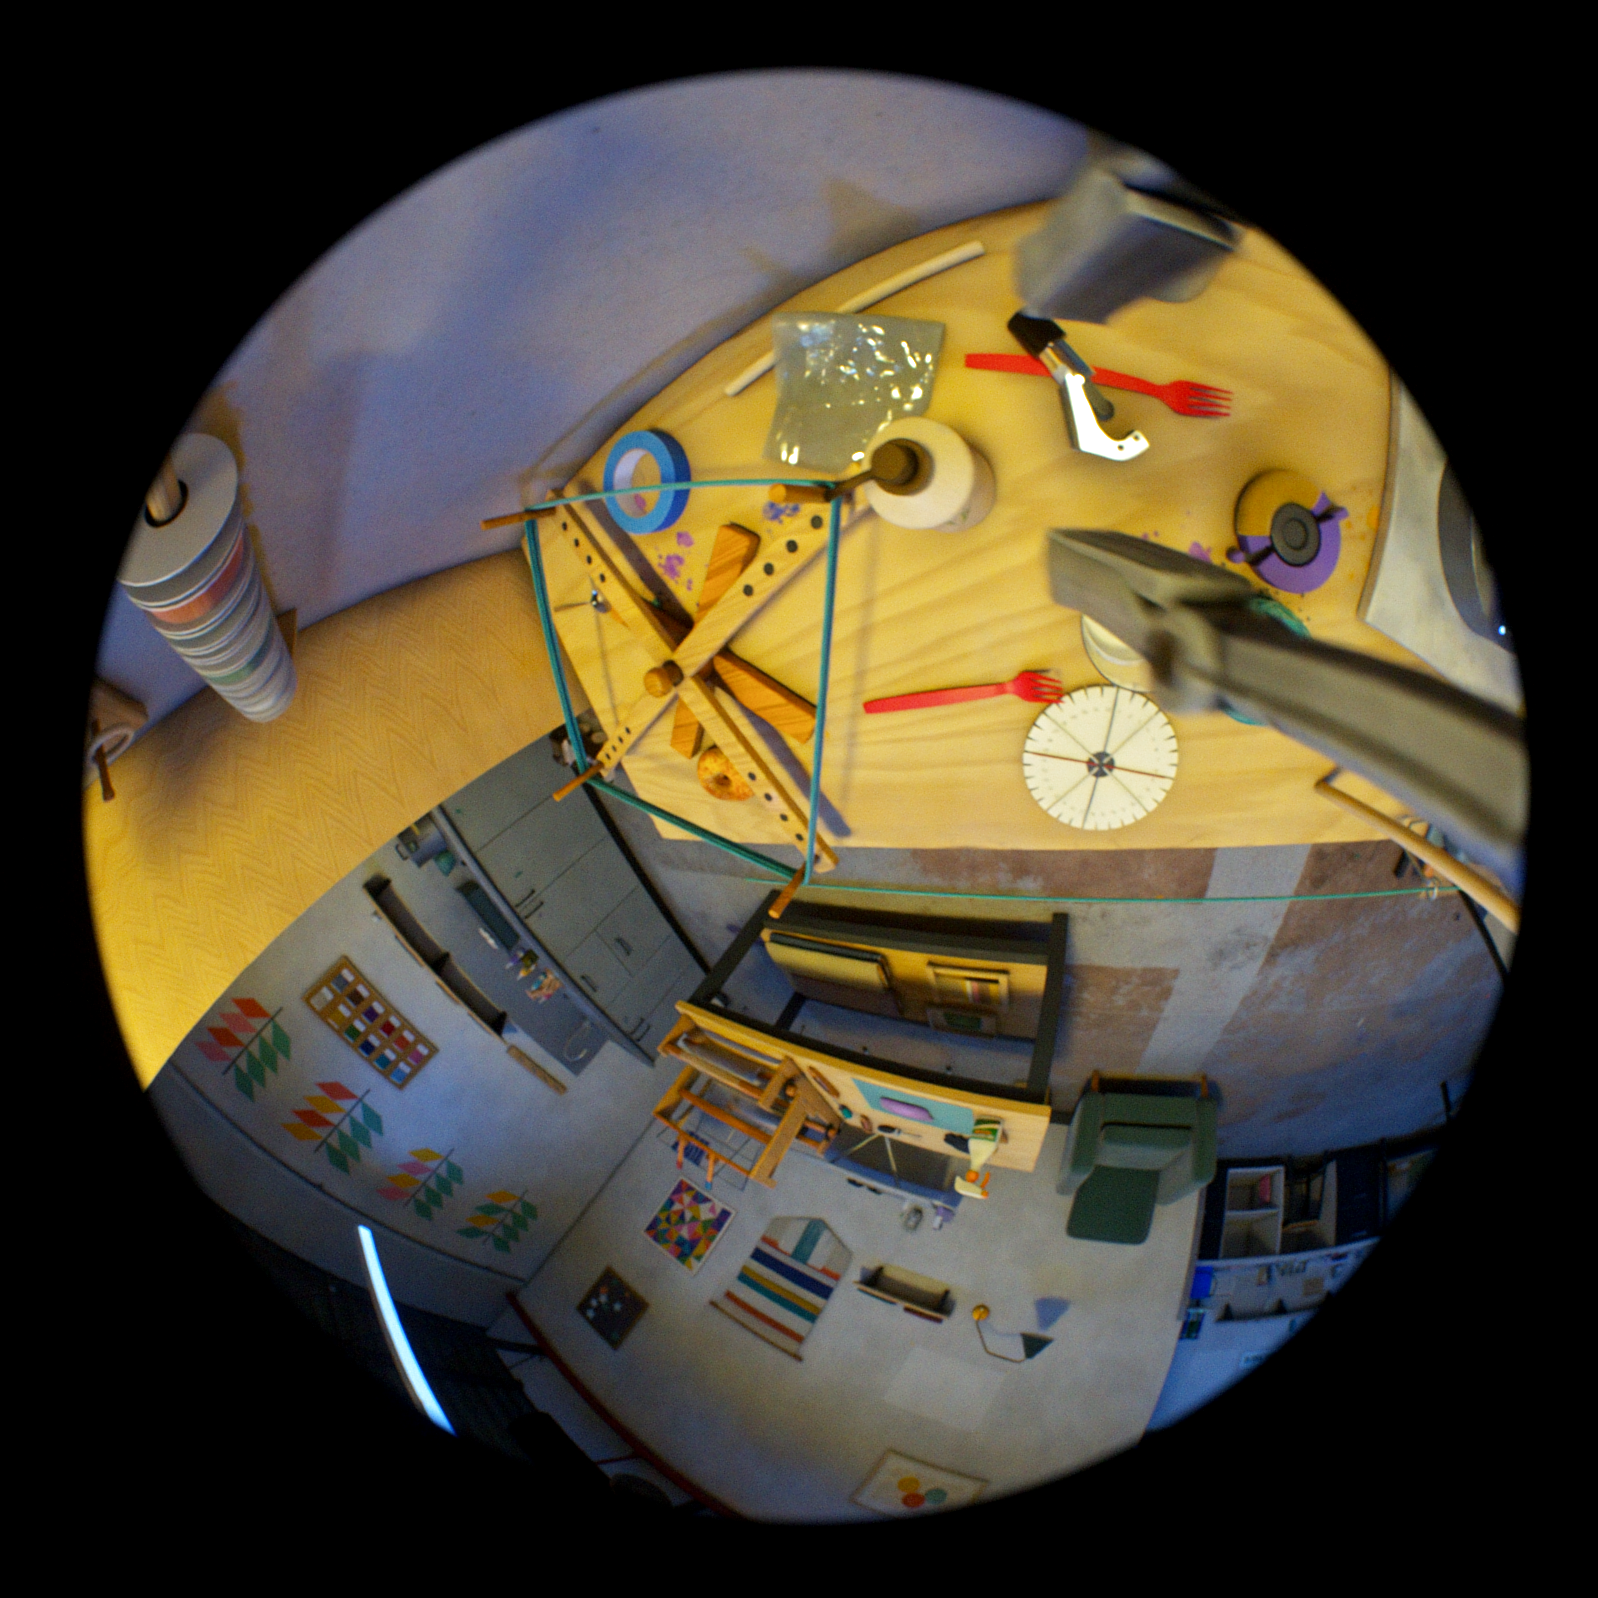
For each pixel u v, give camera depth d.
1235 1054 1.232
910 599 0.357
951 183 0.093
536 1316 1.397
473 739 0.532
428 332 0.105
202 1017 0.604
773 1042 1.305
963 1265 1.526
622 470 0.382
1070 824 0.387
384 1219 1.080
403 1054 1.596
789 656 0.450
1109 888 1.209
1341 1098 0.914
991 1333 1.088
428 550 0.384
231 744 0.228
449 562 0.458
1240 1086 1.299
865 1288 1.466
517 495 0.400
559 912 2.146
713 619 0.386
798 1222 2.049
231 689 0.145
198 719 0.183
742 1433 0.728
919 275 0.174
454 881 2.061
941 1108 0.998
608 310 0.175
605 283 0.146
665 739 0.630
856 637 0.403
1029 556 0.287
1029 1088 0.900
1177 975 1.223
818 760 0.380
